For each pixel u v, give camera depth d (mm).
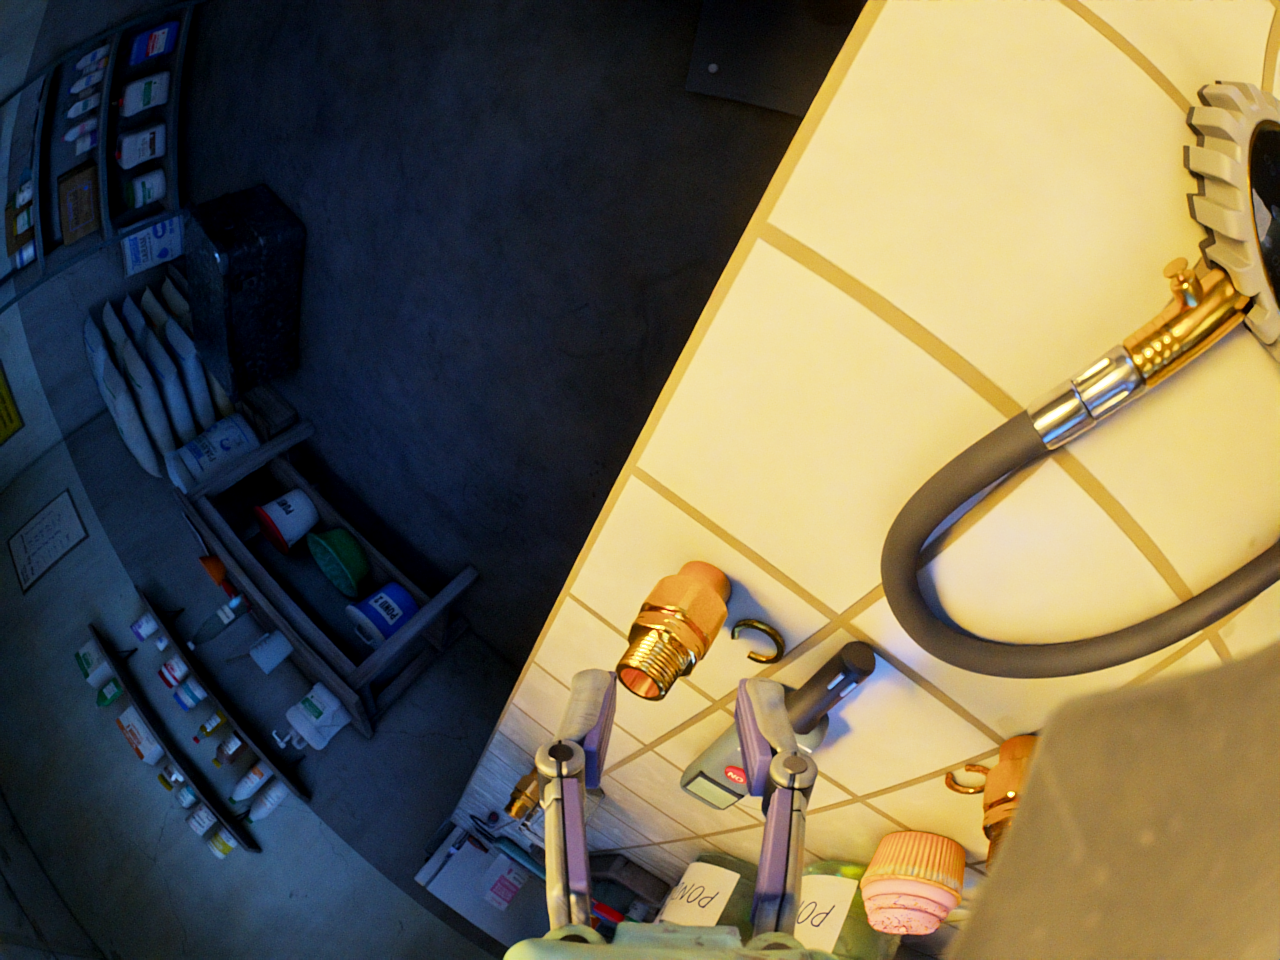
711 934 67
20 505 1715
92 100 928
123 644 1740
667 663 171
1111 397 87
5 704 1114
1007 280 102
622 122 888
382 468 2135
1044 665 136
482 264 1260
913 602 150
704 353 157
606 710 136
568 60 851
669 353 1142
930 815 225
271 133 1370
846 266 121
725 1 652
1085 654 127
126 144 1330
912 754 206
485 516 1893
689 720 282
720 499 185
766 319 141
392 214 1313
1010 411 117
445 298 1392
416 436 1852
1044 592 136
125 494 2155
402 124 1119
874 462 147
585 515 1594
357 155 1249
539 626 2152
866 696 201
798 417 152
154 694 1699
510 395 1474
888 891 215
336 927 1473
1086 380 91
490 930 1309
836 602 183
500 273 1248
